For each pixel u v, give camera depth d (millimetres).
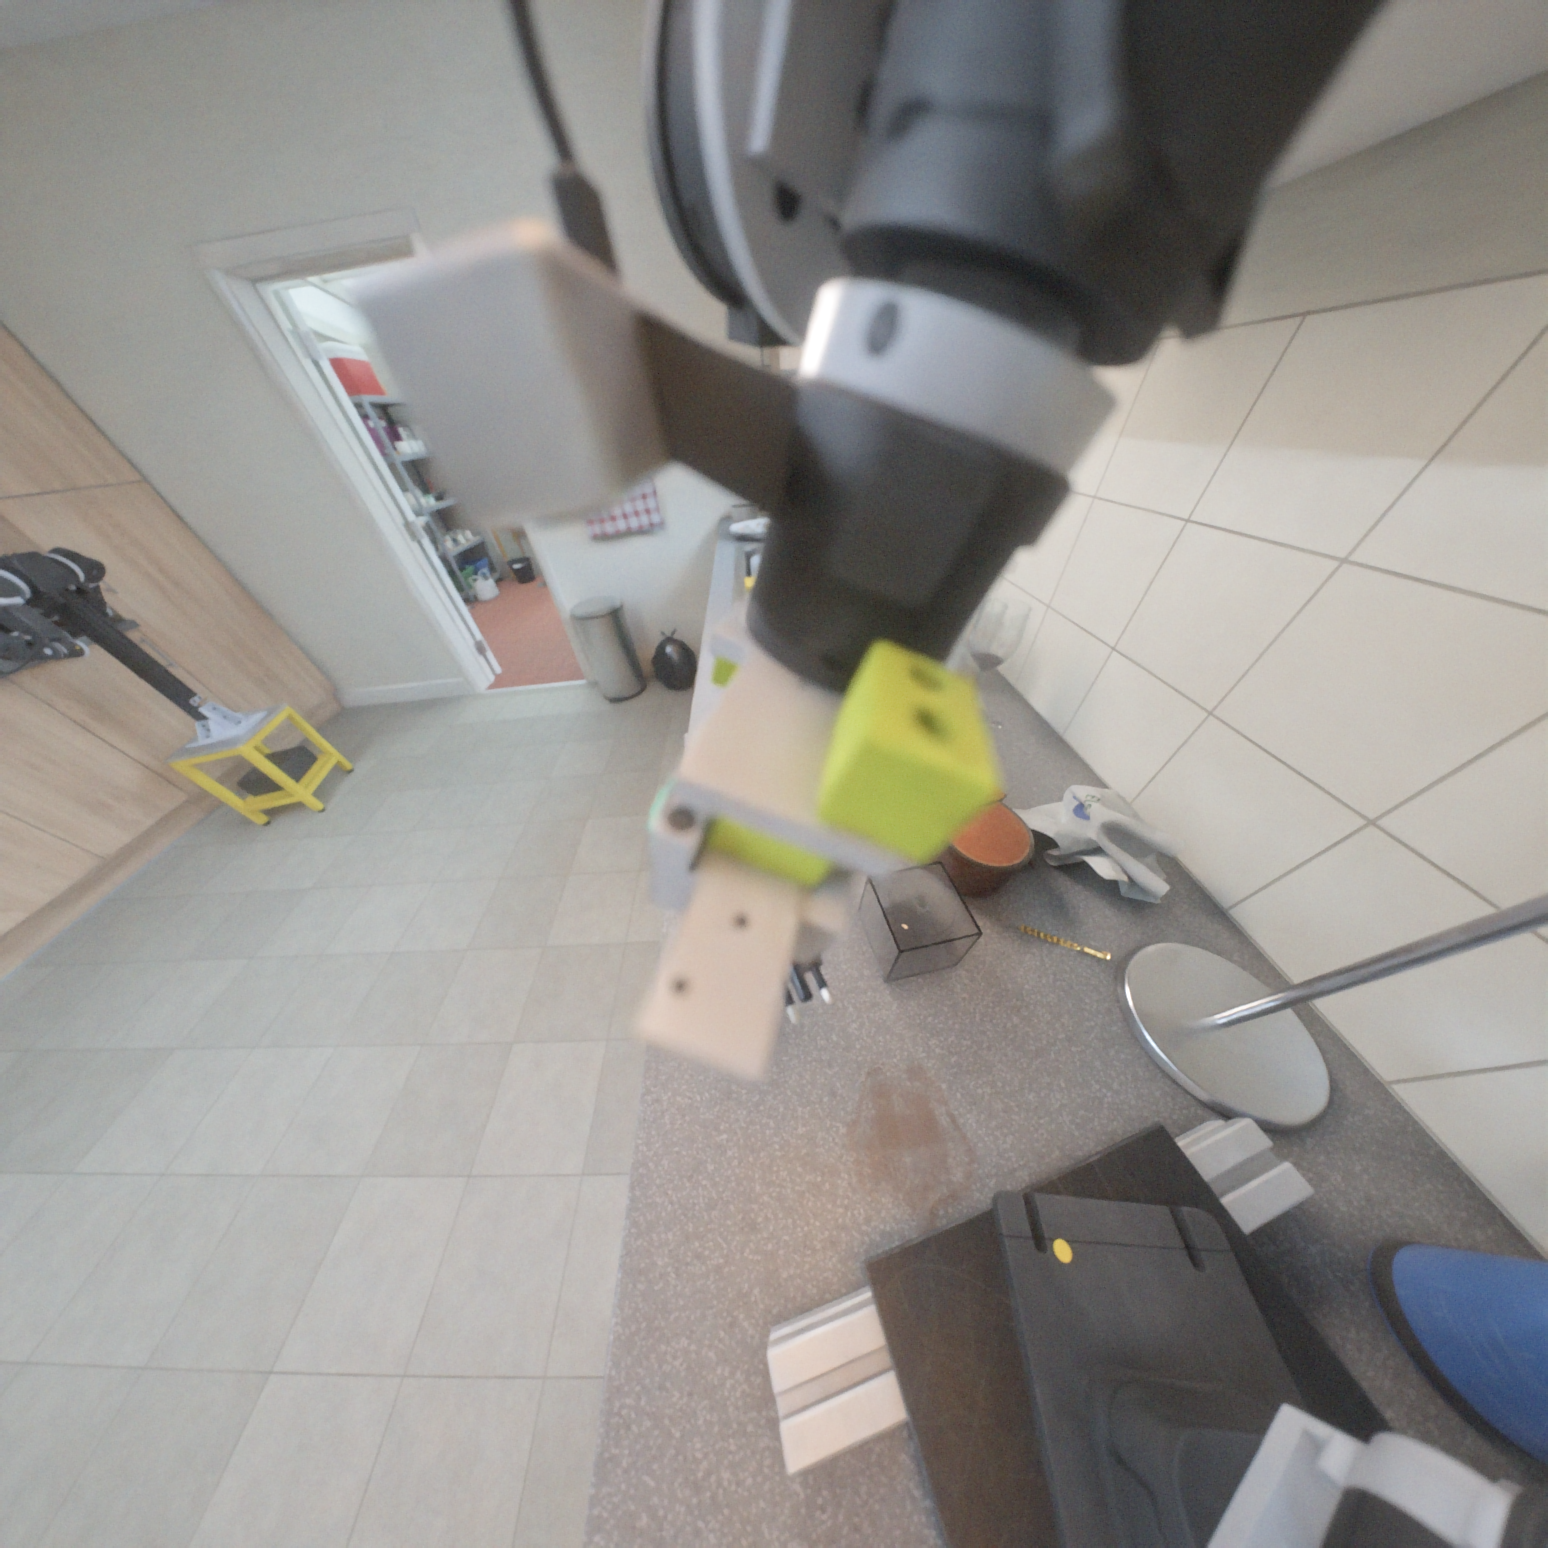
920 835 60
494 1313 752
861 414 58
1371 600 271
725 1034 57
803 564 78
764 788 66
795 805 65
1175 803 432
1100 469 486
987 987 358
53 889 1442
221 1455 637
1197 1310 185
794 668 92
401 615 2317
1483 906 231
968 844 399
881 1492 183
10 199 1202
